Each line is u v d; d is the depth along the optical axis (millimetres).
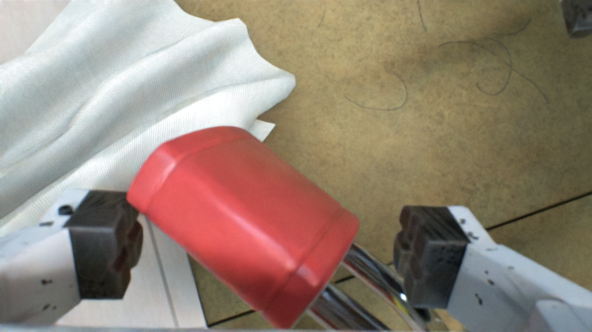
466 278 88
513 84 257
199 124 190
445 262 88
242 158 94
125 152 180
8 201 209
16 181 202
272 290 78
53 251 77
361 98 249
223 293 226
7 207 212
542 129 253
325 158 242
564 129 254
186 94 234
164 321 219
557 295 72
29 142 228
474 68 257
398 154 245
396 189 242
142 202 84
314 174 240
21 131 226
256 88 200
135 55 239
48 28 239
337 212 103
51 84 218
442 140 248
